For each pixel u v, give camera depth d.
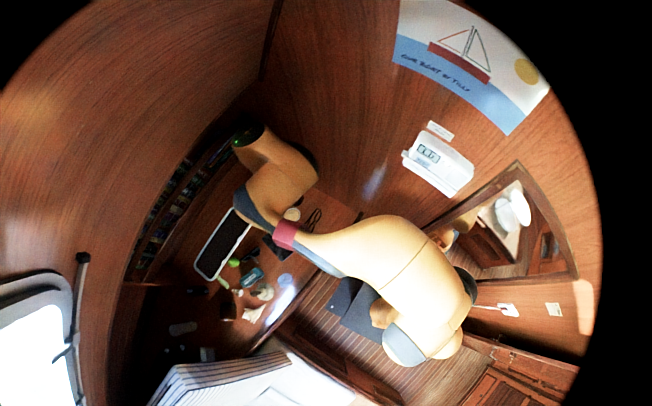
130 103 0.107
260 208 0.299
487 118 0.085
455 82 0.082
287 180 0.293
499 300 0.329
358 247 0.215
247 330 0.798
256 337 0.782
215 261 0.890
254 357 0.757
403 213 0.505
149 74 0.094
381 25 0.067
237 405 0.771
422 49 0.069
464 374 0.973
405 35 0.063
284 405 0.893
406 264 0.179
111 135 0.116
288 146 0.286
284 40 0.170
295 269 0.789
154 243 0.682
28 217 0.055
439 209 0.354
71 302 0.149
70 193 0.103
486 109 0.075
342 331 1.460
